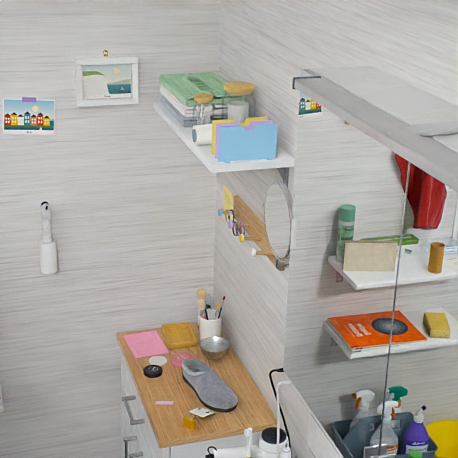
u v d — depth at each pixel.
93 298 2.939
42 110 2.659
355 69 1.761
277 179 2.366
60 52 2.616
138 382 2.684
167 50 2.708
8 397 2.980
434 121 1.425
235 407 2.562
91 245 2.868
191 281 3.026
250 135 2.194
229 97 2.468
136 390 2.755
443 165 1.160
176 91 2.494
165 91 2.610
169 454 2.452
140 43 2.676
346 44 1.899
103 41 2.641
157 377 2.712
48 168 2.732
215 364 2.788
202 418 2.523
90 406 3.087
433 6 1.562
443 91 1.552
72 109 2.687
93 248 2.874
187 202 2.913
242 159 2.211
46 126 2.678
